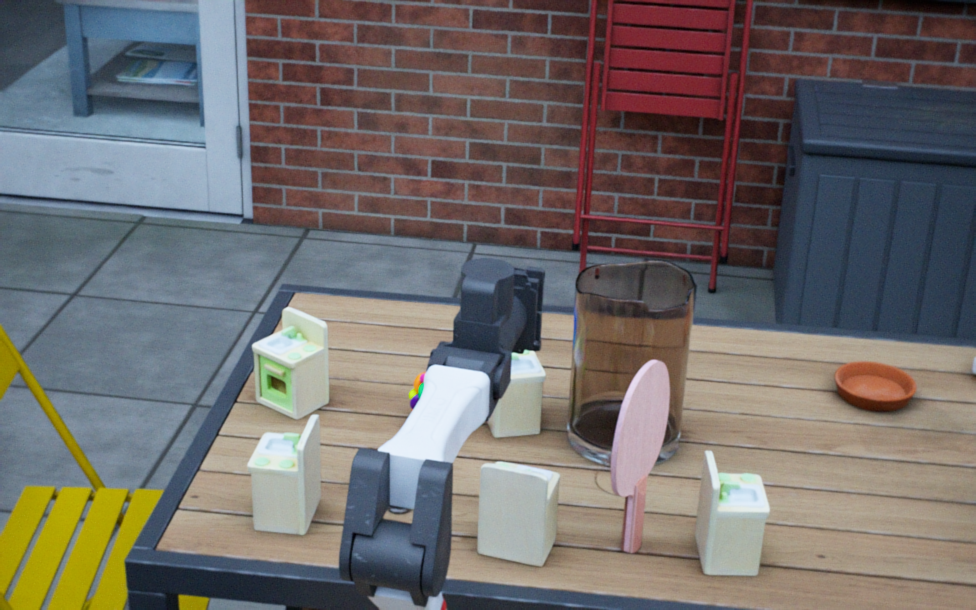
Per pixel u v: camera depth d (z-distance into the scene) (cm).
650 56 411.5
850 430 218.3
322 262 439.1
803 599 182.2
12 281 421.6
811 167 371.4
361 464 139.1
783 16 411.6
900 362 237.5
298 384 214.1
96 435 349.9
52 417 245.8
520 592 181.7
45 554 231.2
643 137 432.3
